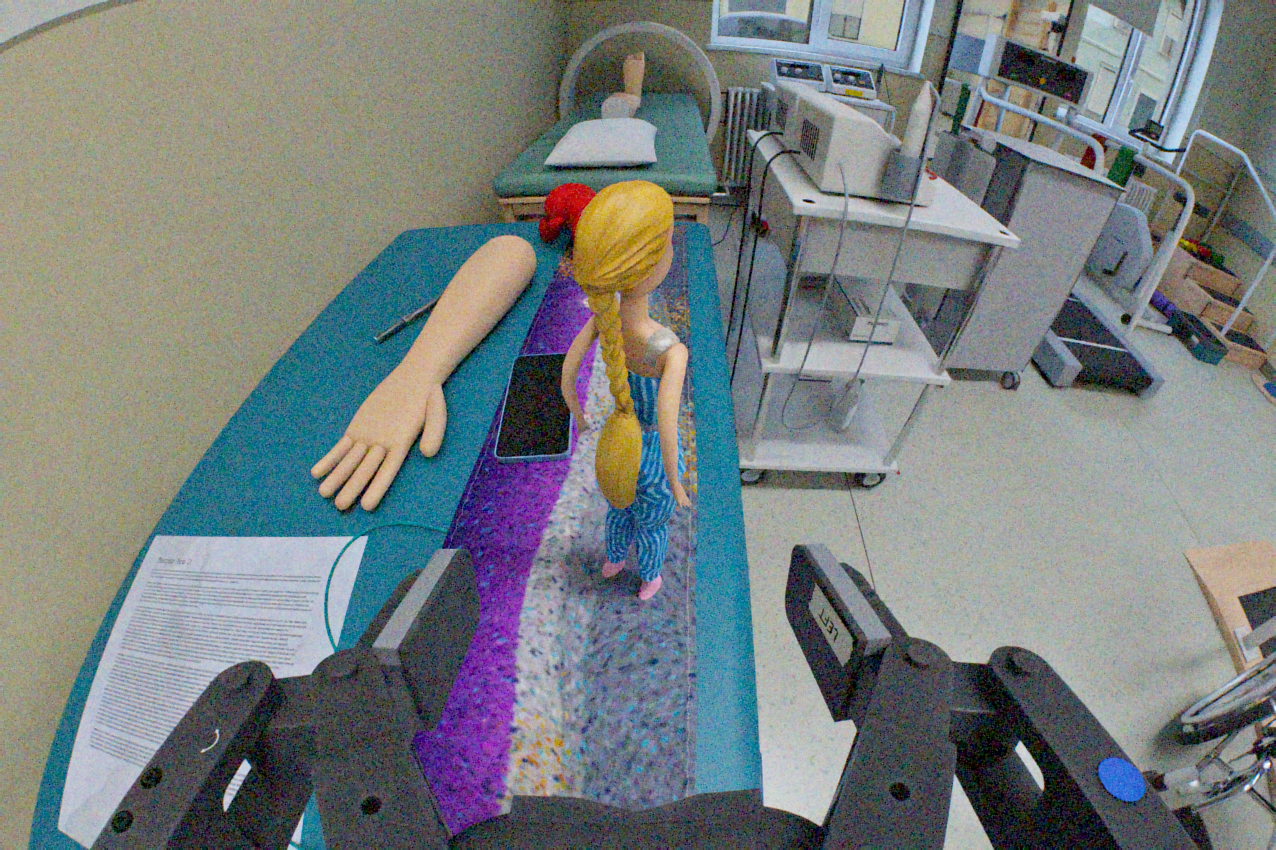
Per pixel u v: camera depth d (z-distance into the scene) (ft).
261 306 1.907
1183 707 2.475
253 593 1.111
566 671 1.025
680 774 0.877
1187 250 7.097
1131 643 2.973
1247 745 2.019
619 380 0.647
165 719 0.826
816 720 2.879
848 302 3.247
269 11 1.430
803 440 4.035
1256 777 1.006
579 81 7.713
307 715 0.190
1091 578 3.456
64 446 0.957
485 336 1.944
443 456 1.480
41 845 0.435
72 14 0.518
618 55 7.328
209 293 1.575
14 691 0.638
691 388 1.703
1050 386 5.403
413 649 0.240
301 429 1.567
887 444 4.009
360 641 0.248
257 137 1.647
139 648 0.940
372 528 1.274
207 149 1.384
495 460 1.466
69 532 0.968
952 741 0.206
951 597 3.453
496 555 1.236
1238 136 5.421
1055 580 3.480
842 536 3.891
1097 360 5.146
